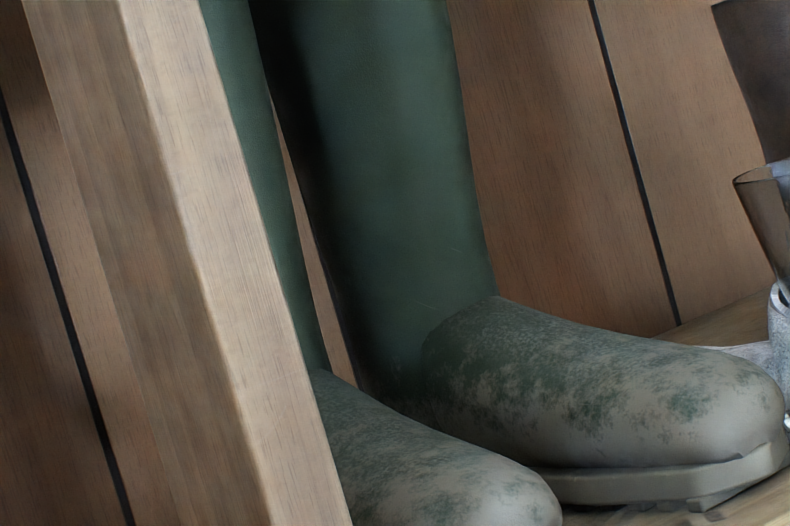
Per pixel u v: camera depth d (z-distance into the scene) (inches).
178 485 34.70
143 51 31.60
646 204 63.02
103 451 52.03
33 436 50.97
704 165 64.51
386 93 45.33
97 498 51.86
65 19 32.91
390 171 45.70
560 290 60.87
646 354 43.13
